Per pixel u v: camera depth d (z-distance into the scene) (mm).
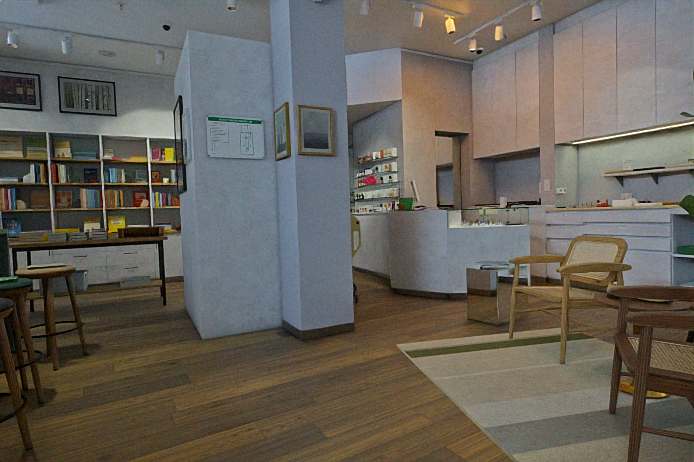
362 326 3370
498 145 5756
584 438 1637
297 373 2420
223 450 1648
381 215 5782
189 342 3094
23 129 5266
